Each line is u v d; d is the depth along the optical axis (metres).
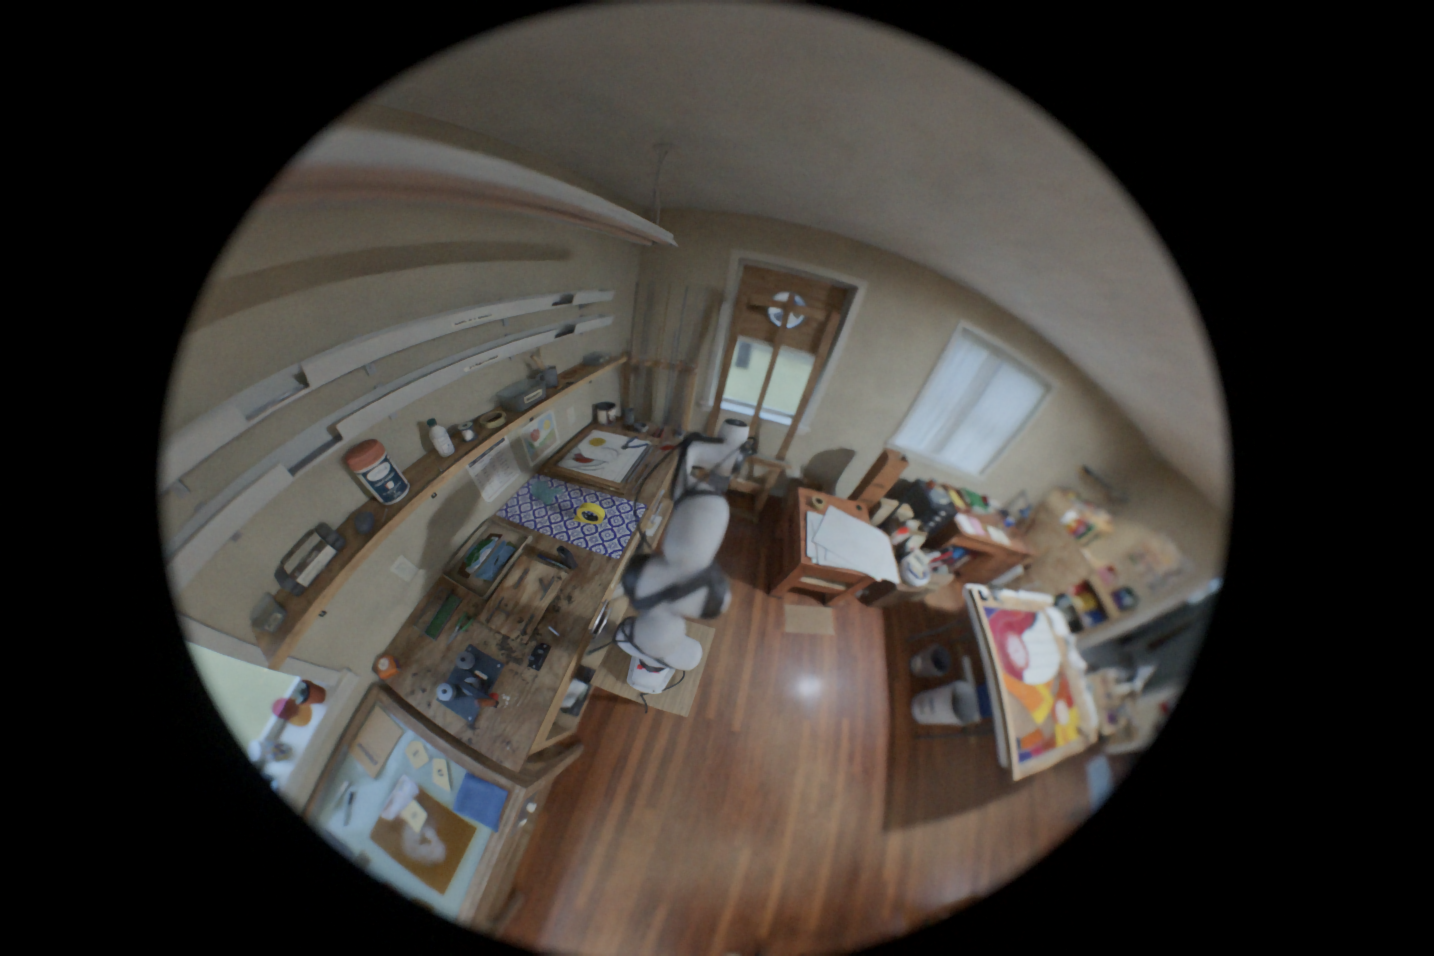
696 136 0.398
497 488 1.058
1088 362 0.706
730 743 1.075
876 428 1.946
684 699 0.789
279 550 0.230
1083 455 1.261
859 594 1.931
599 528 1.121
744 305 1.462
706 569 0.481
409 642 0.572
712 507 0.511
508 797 0.338
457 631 0.658
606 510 1.203
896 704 1.224
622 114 0.286
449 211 0.358
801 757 1.005
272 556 0.211
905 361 1.513
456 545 0.873
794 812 0.739
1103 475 1.230
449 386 0.676
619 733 1.055
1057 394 1.119
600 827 0.618
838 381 1.781
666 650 0.472
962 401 1.557
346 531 0.394
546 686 0.620
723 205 1.033
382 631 0.520
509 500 1.148
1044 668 0.706
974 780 0.652
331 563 0.324
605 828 0.618
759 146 0.414
